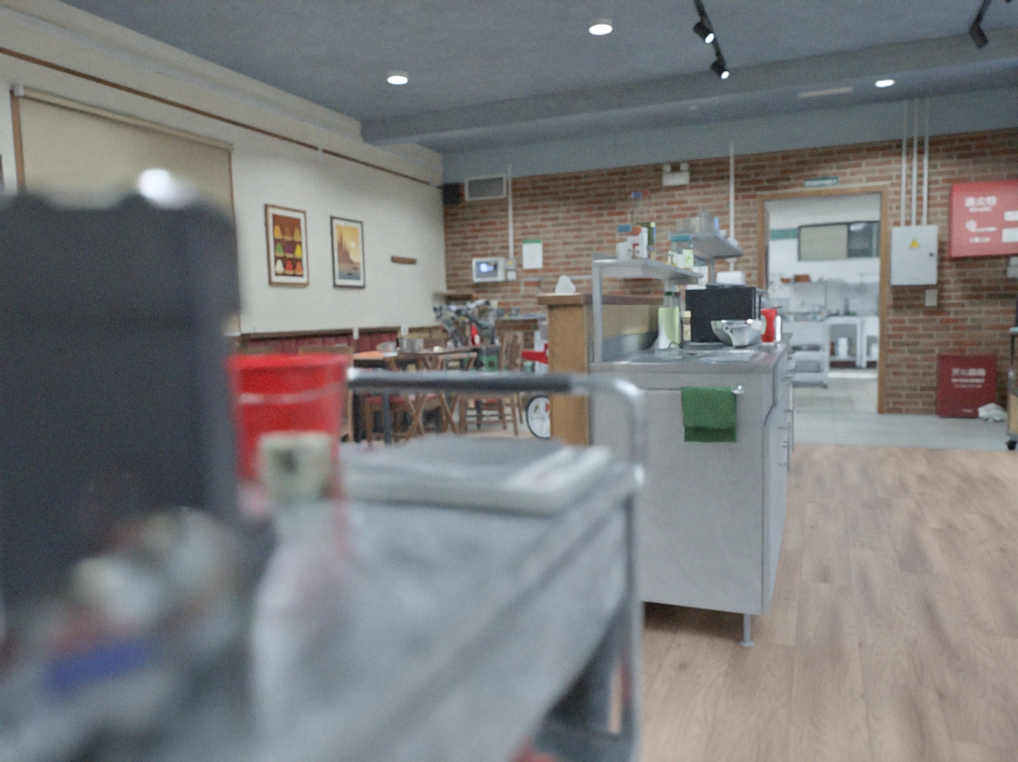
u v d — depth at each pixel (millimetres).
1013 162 6508
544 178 8149
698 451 2256
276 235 5984
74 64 4370
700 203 7545
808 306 12842
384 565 573
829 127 7034
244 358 1019
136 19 4557
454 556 590
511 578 528
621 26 4862
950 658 2176
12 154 4040
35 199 430
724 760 1712
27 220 430
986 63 5177
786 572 2914
